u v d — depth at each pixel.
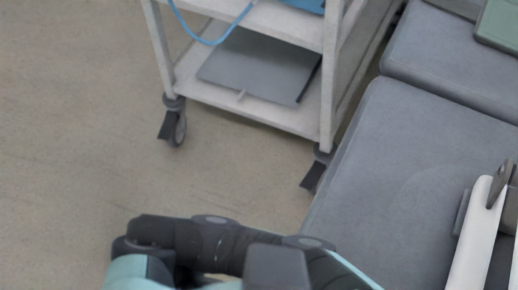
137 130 1.210
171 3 0.728
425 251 0.634
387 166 0.674
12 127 1.112
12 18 1.240
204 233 0.196
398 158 0.686
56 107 1.162
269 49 1.179
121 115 1.211
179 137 1.212
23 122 1.124
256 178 1.259
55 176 1.088
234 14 0.854
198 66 1.123
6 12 1.243
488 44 0.835
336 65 0.933
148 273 0.159
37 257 1.003
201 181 1.210
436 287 0.617
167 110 1.139
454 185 0.694
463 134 0.740
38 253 1.007
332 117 1.073
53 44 1.237
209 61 1.118
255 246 0.125
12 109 1.131
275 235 0.206
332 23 0.828
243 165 1.263
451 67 0.792
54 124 1.142
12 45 1.206
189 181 1.200
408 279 0.610
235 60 1.124
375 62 1.547
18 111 1.133
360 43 1.302
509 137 0.765
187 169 1.211
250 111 1.114
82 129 1.159
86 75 1.225
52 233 1.033
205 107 1.301
